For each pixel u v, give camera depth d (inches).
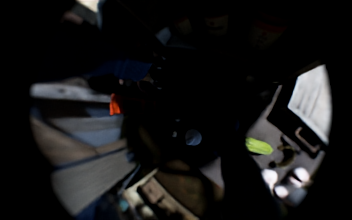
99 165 36.87
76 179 17.51
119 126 79.28
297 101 2.85
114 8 4.94
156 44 13.35
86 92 21.34
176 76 10.27
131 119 67.91
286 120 3.68
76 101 20.78
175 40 9.93
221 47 6.57
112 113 6.16
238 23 5.07
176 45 9.77
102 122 57.56
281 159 3.49
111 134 73.26
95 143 57.06
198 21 7.83
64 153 17.95
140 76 2.63
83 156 31.14
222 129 2.39
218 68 7.45
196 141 8.13
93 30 10.75
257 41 3.67
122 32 15.11
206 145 7.98
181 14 5.34
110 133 71.29
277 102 4.11
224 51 6.45
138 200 22.99
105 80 26.84
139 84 8.36
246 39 4.62
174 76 10.45
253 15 2.26
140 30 11.14
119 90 36.15
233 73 6.63
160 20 7.32
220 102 7.42
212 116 7.82
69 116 28.05
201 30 7.68
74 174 18.47
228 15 3.55
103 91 28.57
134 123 64.24
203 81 8.37
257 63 4.79
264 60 4.35
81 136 40.91
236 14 4.90
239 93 6.40
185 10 4.92
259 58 4.60
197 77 8.74
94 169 31.98
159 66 12.19
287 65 2.78
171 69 10.78
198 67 8.67
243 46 5.31
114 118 68.18
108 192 60.49
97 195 19.98
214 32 5.82
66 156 19.32
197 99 8.35
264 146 4.07
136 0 3.57
